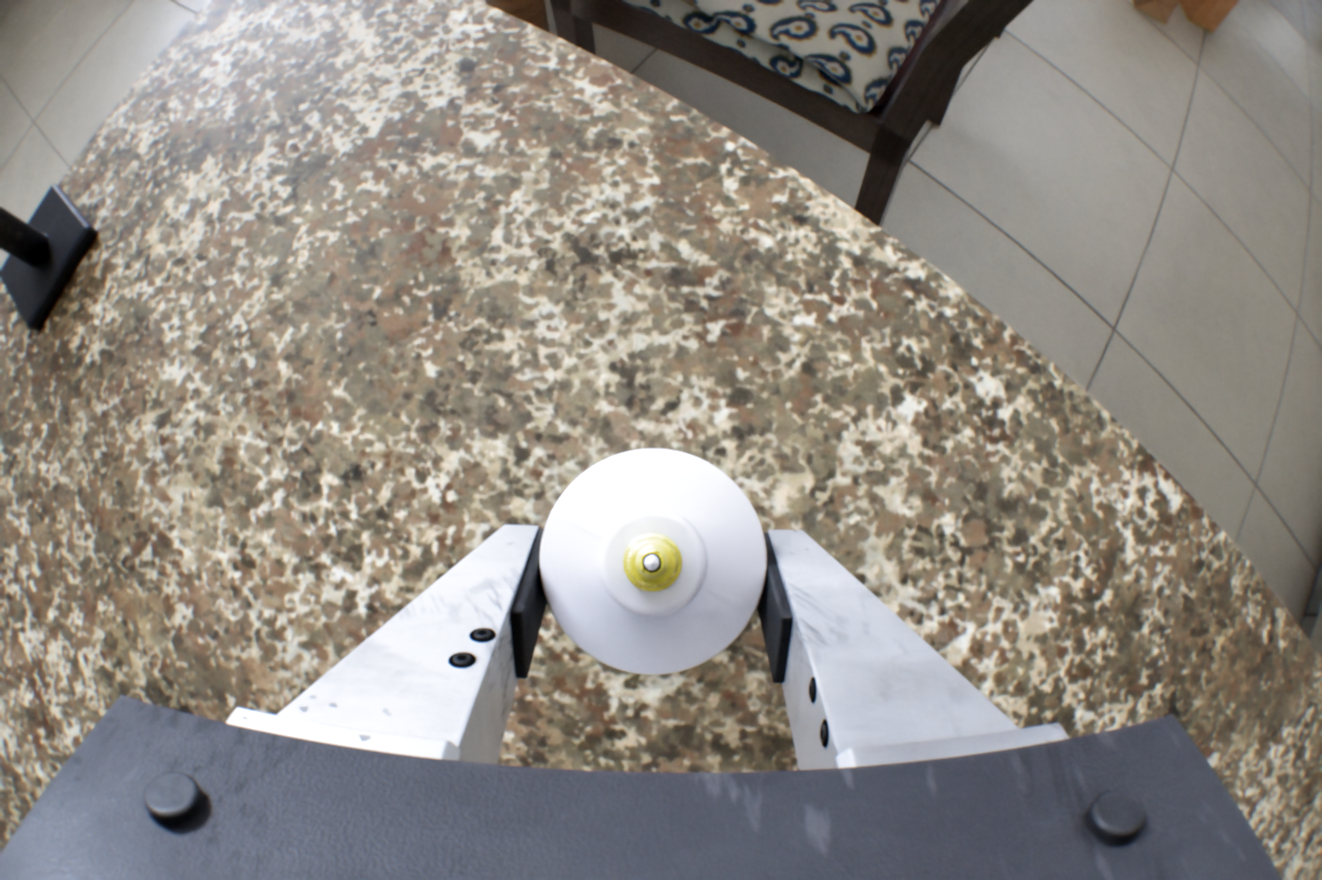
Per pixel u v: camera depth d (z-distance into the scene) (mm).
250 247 272
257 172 278
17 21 1296
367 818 51
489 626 111
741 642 243
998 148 1086
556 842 51
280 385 262
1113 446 249
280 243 271
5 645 247
